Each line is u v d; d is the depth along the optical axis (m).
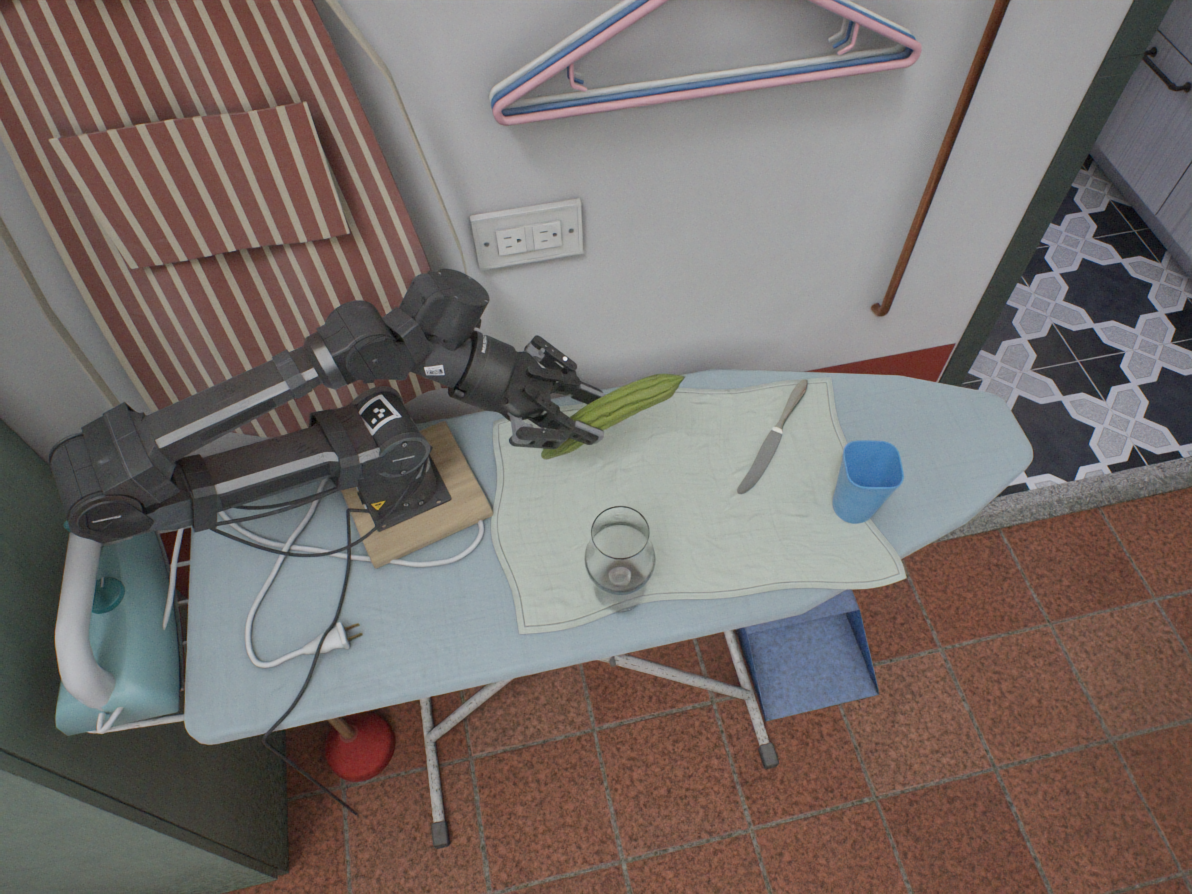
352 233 0.846
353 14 0.704
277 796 1.661
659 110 0.845
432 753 1.739
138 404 1.020
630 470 1.088
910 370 1.333
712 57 0.809
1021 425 2.188
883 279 1.137
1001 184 1.038
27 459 1.023
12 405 0.976
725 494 1.068
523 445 0.917
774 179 0.951
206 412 0.781
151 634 0.941
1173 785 1.720
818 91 0.868
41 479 1.045
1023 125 0.967
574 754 1.761
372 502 0.999
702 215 0.972
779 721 1.793
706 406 1.140
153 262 0.801
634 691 1.830
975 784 1.724
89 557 0.904
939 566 1.980
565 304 1.042
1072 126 0.980
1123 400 2.228
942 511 1.054
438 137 0.815
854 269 1.107
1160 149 2.384
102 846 1.165
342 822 1.694
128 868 1.287
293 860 1.658
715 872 1.642
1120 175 2.637
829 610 1.833
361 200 0.818
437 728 1.720
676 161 0.901
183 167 0.732
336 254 0.852
